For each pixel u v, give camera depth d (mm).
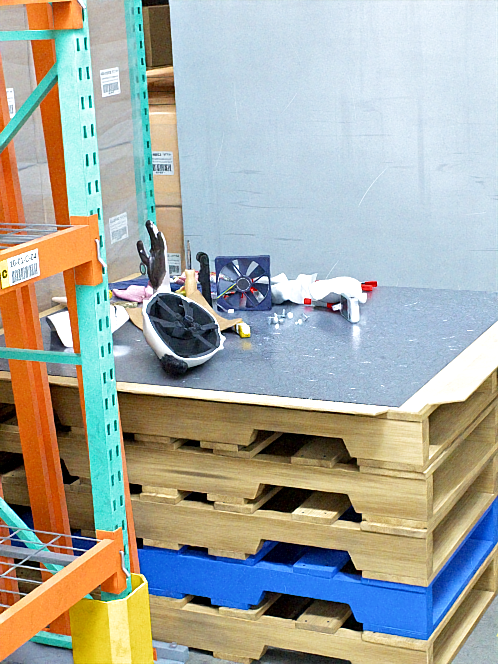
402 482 2722
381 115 4020
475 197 3959
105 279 2540
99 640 2648
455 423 2923
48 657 3045
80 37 2413
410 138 3999
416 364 2969
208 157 4299
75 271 2508
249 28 4132
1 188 2716
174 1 4218
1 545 2645
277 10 4080
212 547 2946
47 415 2880
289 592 2899
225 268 3513
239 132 4232
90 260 2481
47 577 3009
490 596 3201
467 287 4036
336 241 4181
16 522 2748
